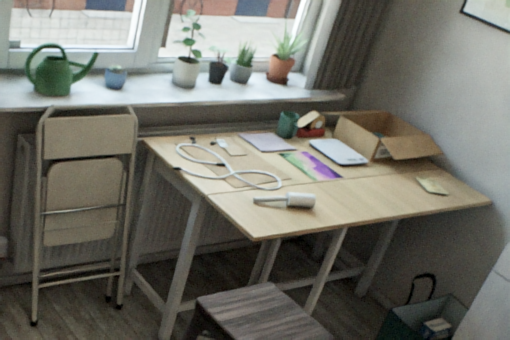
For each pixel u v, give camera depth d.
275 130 3.235
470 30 3.037
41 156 2.697
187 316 3.293
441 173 3.202
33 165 2.770
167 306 3.018
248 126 3.273
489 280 2.702
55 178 2.772
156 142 2.888
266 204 2.638
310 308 2.934
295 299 3.574
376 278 3.696
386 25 3.374
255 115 3.351
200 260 3.695
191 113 3.156
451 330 3.316
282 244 3.988
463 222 3.227
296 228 2.535
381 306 3.672
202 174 2.735
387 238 3.492
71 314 3.145
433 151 3.183
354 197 2.830
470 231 3.206
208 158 2.852
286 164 2.958
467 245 3.231
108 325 3.132
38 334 2.998
